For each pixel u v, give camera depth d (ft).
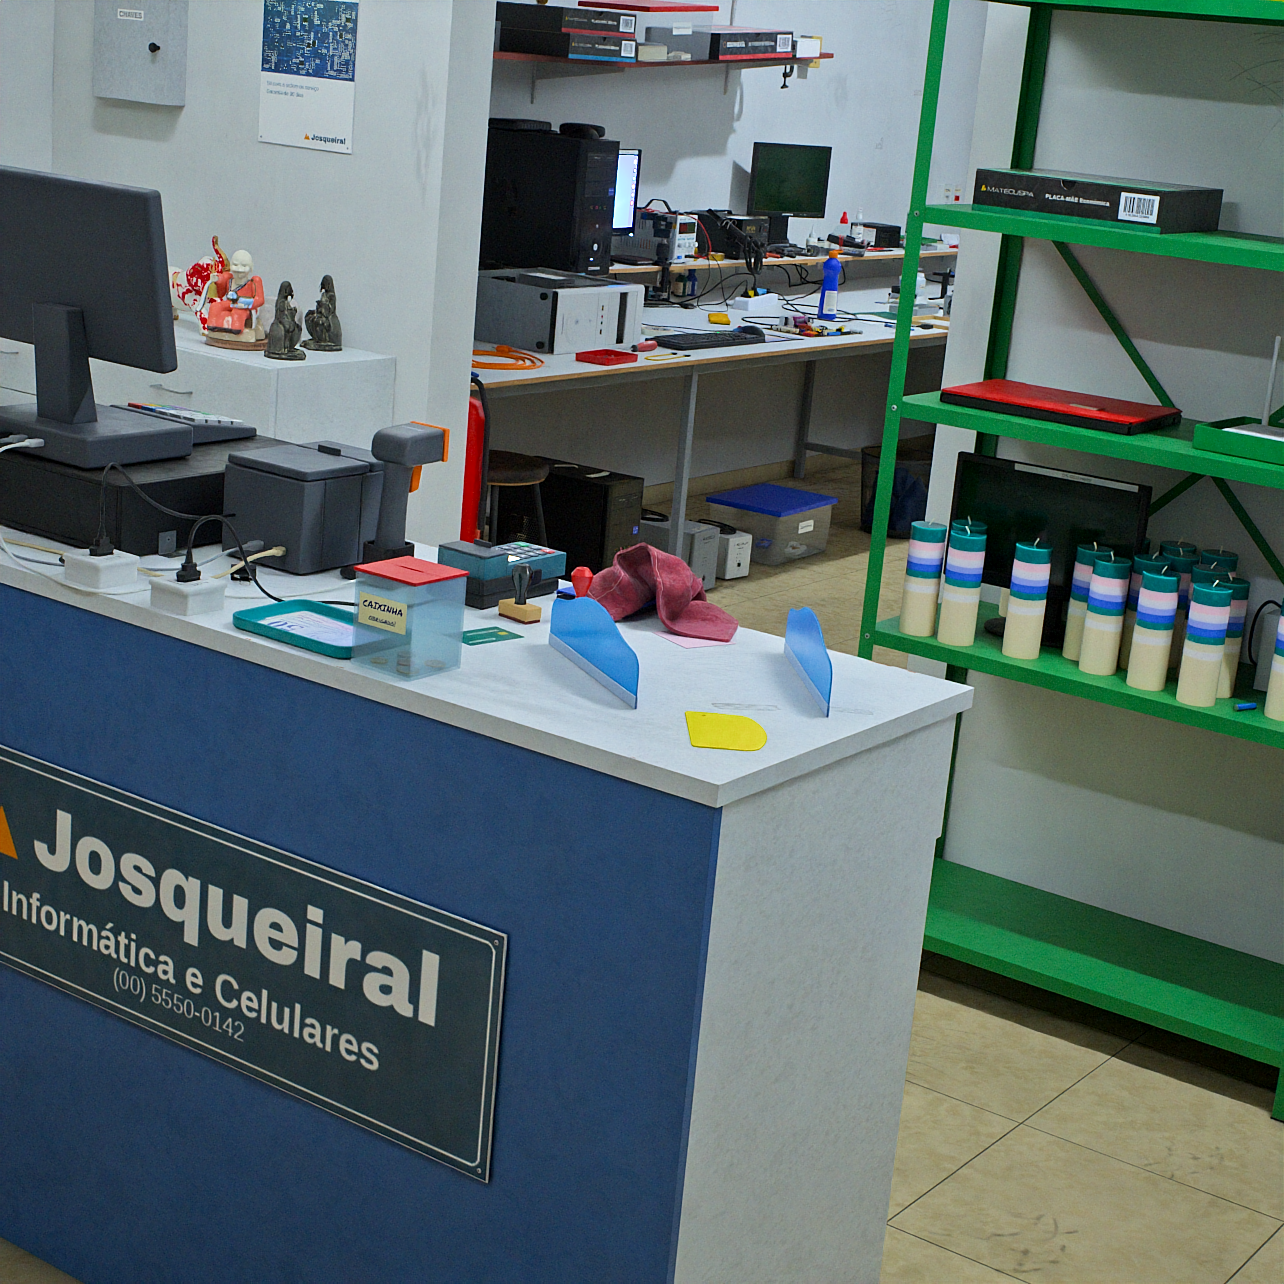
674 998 7.741
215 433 10.625
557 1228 8.232
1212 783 13.835
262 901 8.831
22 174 9.859
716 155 26.912
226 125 17.766
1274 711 12.388
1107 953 13.642
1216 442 12.318
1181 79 13.237
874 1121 9.084
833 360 30.185
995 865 14.813
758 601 23.102
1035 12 13.647
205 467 10.090
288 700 8.601
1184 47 13.195
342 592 9.477
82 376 9.982
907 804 8.686
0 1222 10.221
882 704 8.559
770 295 26.179
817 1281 8.983
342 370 16.673
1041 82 13.726
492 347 20.645
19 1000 9.875
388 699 8.279
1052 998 13.909
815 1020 8.460
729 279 27.727
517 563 9.551
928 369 32.404
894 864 8.711
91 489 9.682
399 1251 8.735
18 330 10.219
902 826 8.694
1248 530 13.414
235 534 8.886
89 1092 9.693
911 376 32.040
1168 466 12.296
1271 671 12.404
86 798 9.352
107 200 9.576
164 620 8.915
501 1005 8.189
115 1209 9.719
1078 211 12.563
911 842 8.790
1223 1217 11.413
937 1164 11.693
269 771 8.725
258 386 16.192
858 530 26.951
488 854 8.133
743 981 7.939
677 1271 8.019
